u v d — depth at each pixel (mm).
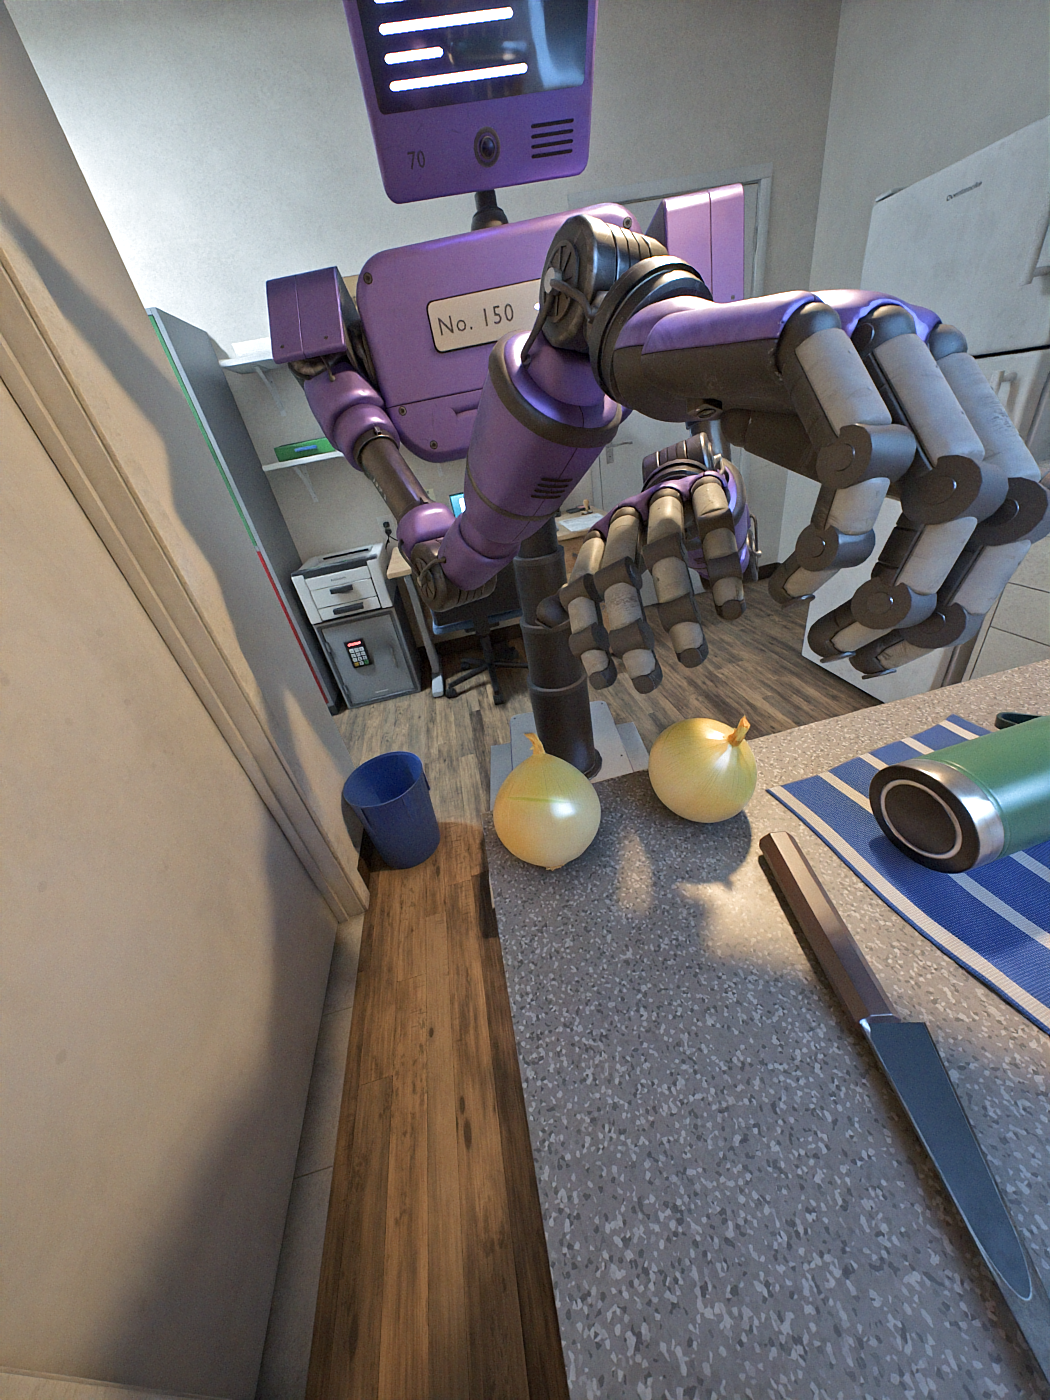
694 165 2074
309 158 1837
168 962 744
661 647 2562
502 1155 899
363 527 2513
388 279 752
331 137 1822
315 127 1802
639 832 400
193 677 966
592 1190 223
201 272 1929
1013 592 1336
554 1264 205
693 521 441
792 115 2058
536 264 753
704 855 370
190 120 1734
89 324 813
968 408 200
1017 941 281
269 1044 943
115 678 777
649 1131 237
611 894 354
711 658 2370
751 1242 201
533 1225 814
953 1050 244
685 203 728
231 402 2098
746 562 897
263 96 1740
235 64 1692
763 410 296
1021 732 327
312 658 2339
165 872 783
